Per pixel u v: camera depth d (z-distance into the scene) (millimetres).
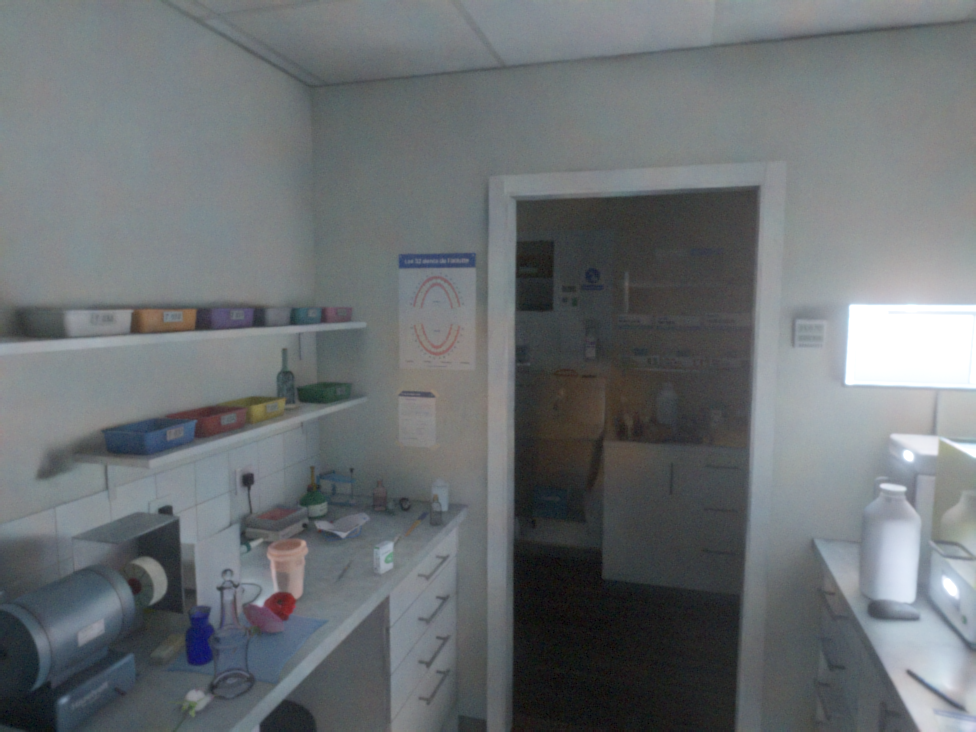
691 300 3926
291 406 2192
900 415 2017
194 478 1927
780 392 2107
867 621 1556
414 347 2445
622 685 2872
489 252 2320
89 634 1189
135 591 1382
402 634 1982
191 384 1915
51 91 1465
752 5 1781
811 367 2075
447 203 2361
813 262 2046
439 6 1791
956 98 1902
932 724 1175
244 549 1881
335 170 2472
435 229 2383
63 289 1509
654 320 3996
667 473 3577
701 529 3553
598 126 2190
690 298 3926
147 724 1169
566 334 4148
